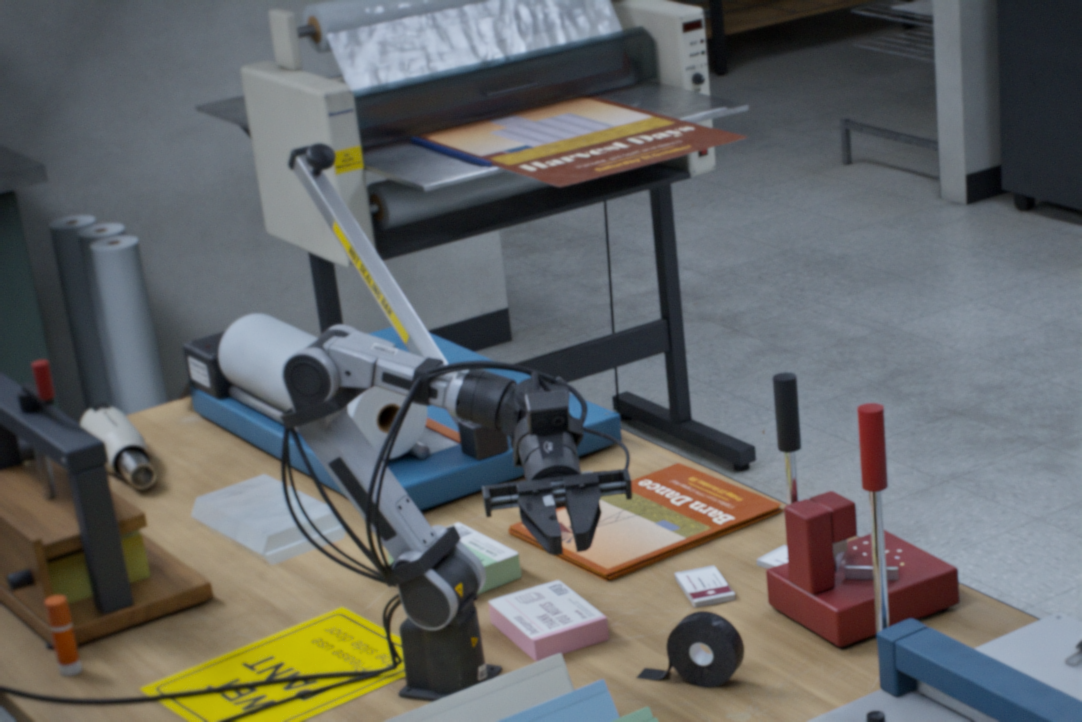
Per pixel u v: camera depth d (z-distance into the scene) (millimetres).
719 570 2866
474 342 6383
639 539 2941
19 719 2680
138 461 3227
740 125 8505
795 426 2633
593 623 2693
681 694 2574
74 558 2834
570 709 2159
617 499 3066
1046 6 6836
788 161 7993
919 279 6693
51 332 5645
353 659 2713
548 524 2288
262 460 3323
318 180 3306
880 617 2450
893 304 6505
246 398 3374
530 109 5051
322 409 2485
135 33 5561
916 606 2679
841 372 6031
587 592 2835
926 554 2737
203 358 3415
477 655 2602
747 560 2887
